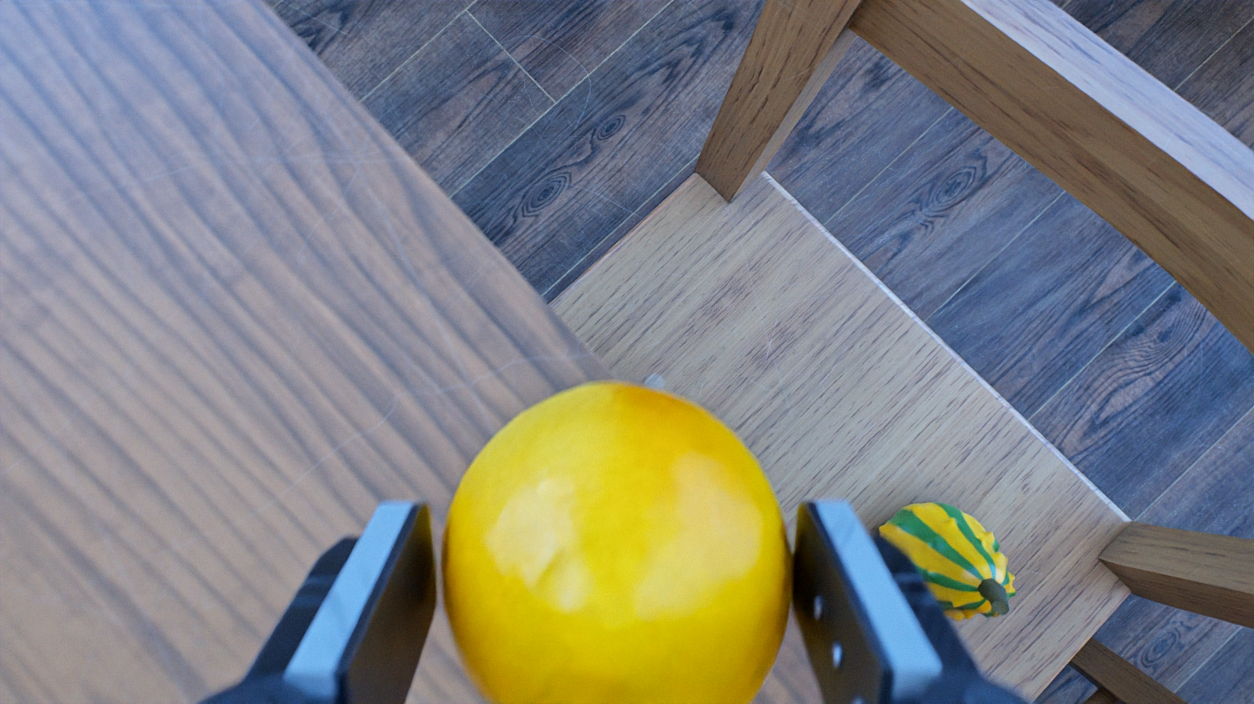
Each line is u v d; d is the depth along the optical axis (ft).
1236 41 3.132
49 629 0.559
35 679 0.556
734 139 1.346
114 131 0.588
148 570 0.561
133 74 0.591
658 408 0.373
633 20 3.174
